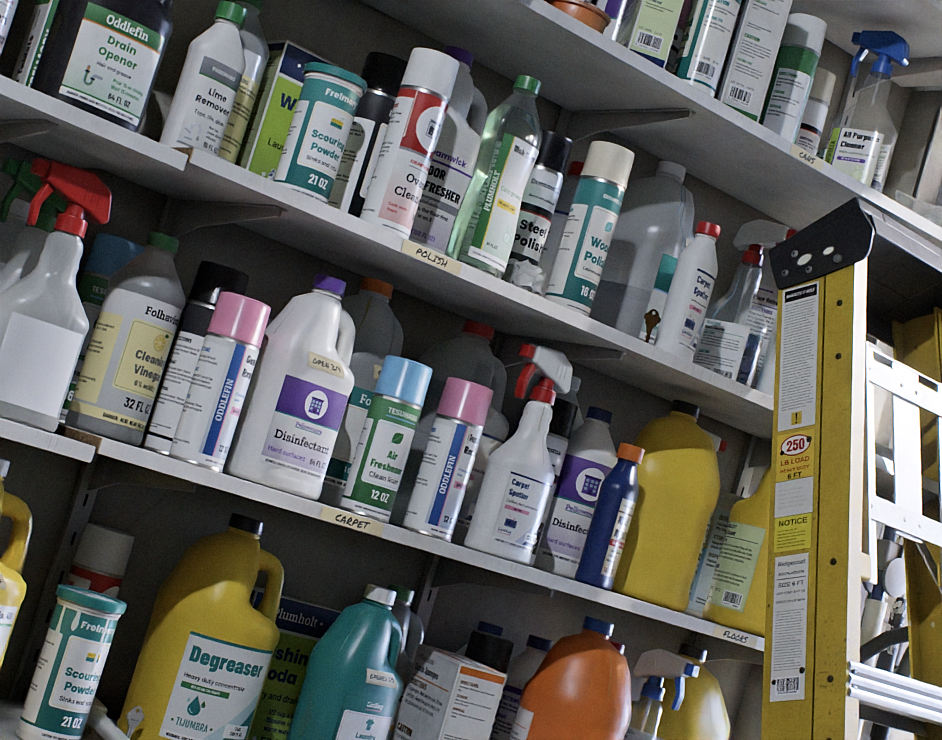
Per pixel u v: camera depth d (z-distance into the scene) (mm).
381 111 2222
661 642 2854
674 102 2400
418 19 2380
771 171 2603
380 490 2155
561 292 2317
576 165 2542
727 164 2640
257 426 2055
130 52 1967
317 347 2078
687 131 2526
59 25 1952
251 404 2069
